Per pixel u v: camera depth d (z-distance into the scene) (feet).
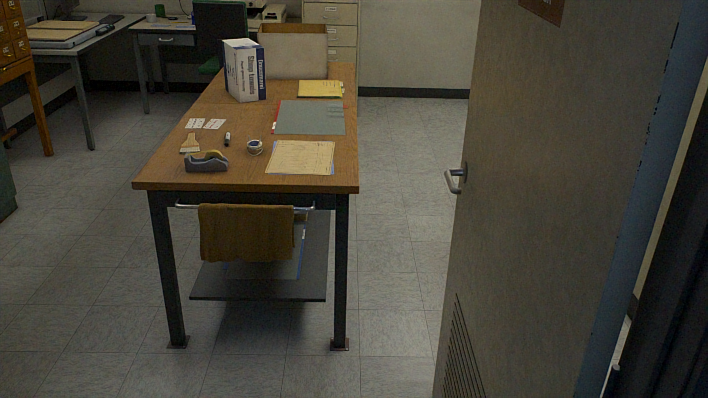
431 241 10.301
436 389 6.669
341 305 7.384
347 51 15.524
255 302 8.572
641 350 2.487
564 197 2.945
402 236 10.432
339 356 7.582
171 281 7.183
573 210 2.827
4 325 7.957
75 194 11.583
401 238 10.367
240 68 8.832
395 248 10.053
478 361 4.698
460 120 16.377
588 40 2.691
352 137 7.823
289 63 10.271
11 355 7.436
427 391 7.070
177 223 10.638
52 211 10.921
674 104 2.100
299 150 7.333
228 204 6.364
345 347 7.728
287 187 6.452
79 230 10.316
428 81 18.027
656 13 2.106
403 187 12.290
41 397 6.820
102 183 12.071
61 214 10.826
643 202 2.291
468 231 5.163
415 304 8.632
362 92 18.163
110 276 9.069
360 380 7.205
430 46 17.515
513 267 3.793
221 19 14.202
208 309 8.393
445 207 11.506
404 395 7.001
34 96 12.591
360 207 11.408
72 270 9.189
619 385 2.676
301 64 10.296
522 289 3.596
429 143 14.677
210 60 15.793
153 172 6.627
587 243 2.658
